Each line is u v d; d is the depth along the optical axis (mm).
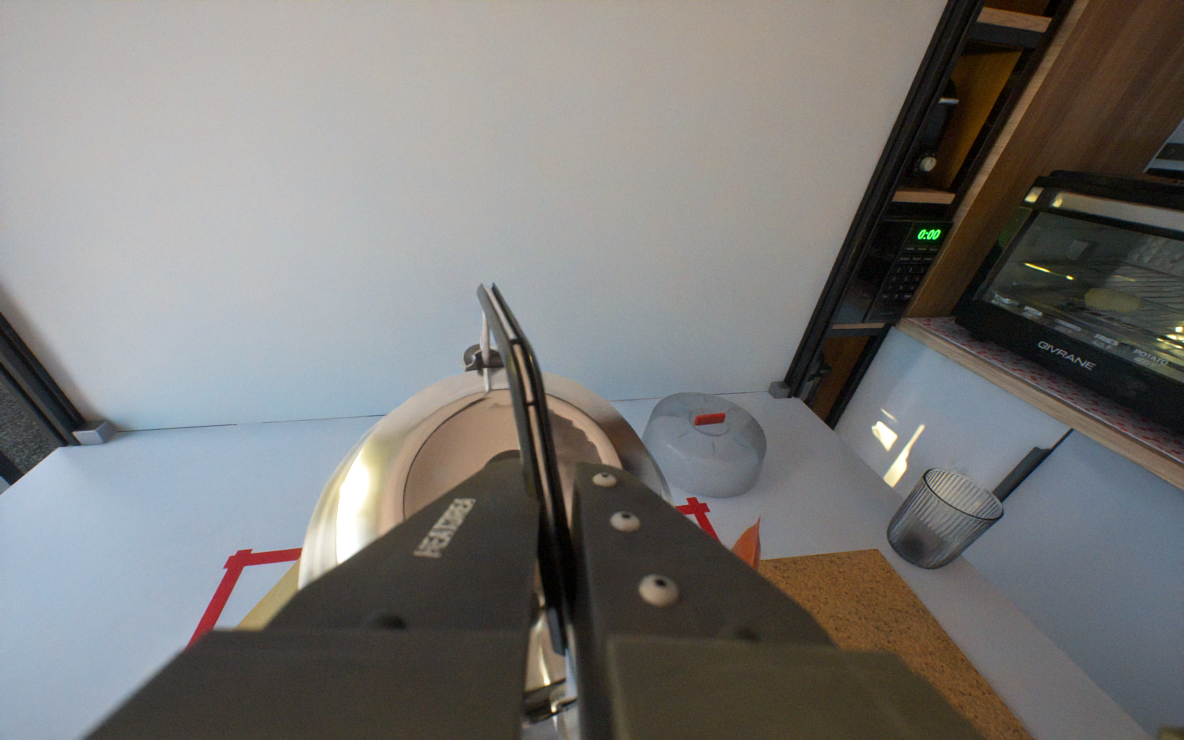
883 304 866
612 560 71
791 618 61
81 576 459
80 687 378
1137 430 603
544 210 580
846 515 608
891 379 949
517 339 106
